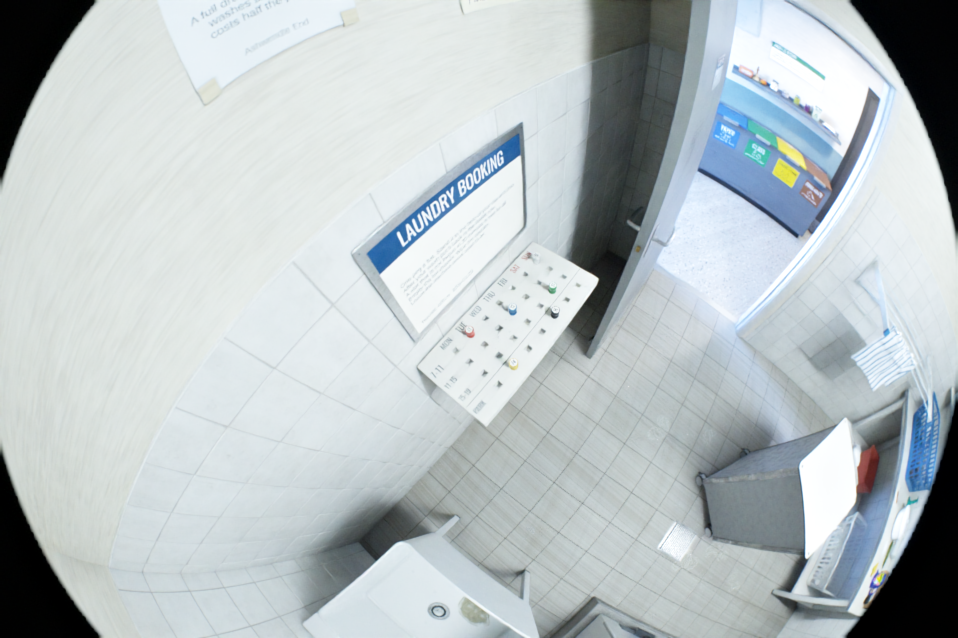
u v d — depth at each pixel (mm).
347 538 1231
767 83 1285
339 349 559
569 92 651
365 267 490
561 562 1236
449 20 320
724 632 652
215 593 405
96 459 163
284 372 470
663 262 2004
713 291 1822
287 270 384
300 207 355
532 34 445
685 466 1347
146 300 222
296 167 317
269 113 246
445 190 533
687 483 1295
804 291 998
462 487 1525
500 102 516
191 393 321
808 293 978
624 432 1524
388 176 434
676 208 1142
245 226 304
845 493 363
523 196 759
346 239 441
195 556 401
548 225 1017
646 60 894
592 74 675
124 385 215
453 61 382
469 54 392
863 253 532
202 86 159
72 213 89
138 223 178
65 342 113
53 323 91
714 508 1067
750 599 721
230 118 212
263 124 249
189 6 78
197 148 200
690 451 1380
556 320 829
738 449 1294
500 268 912
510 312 852
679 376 1605
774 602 593
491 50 414
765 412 1340
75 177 76
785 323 1225
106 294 166
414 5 268
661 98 1019
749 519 767
